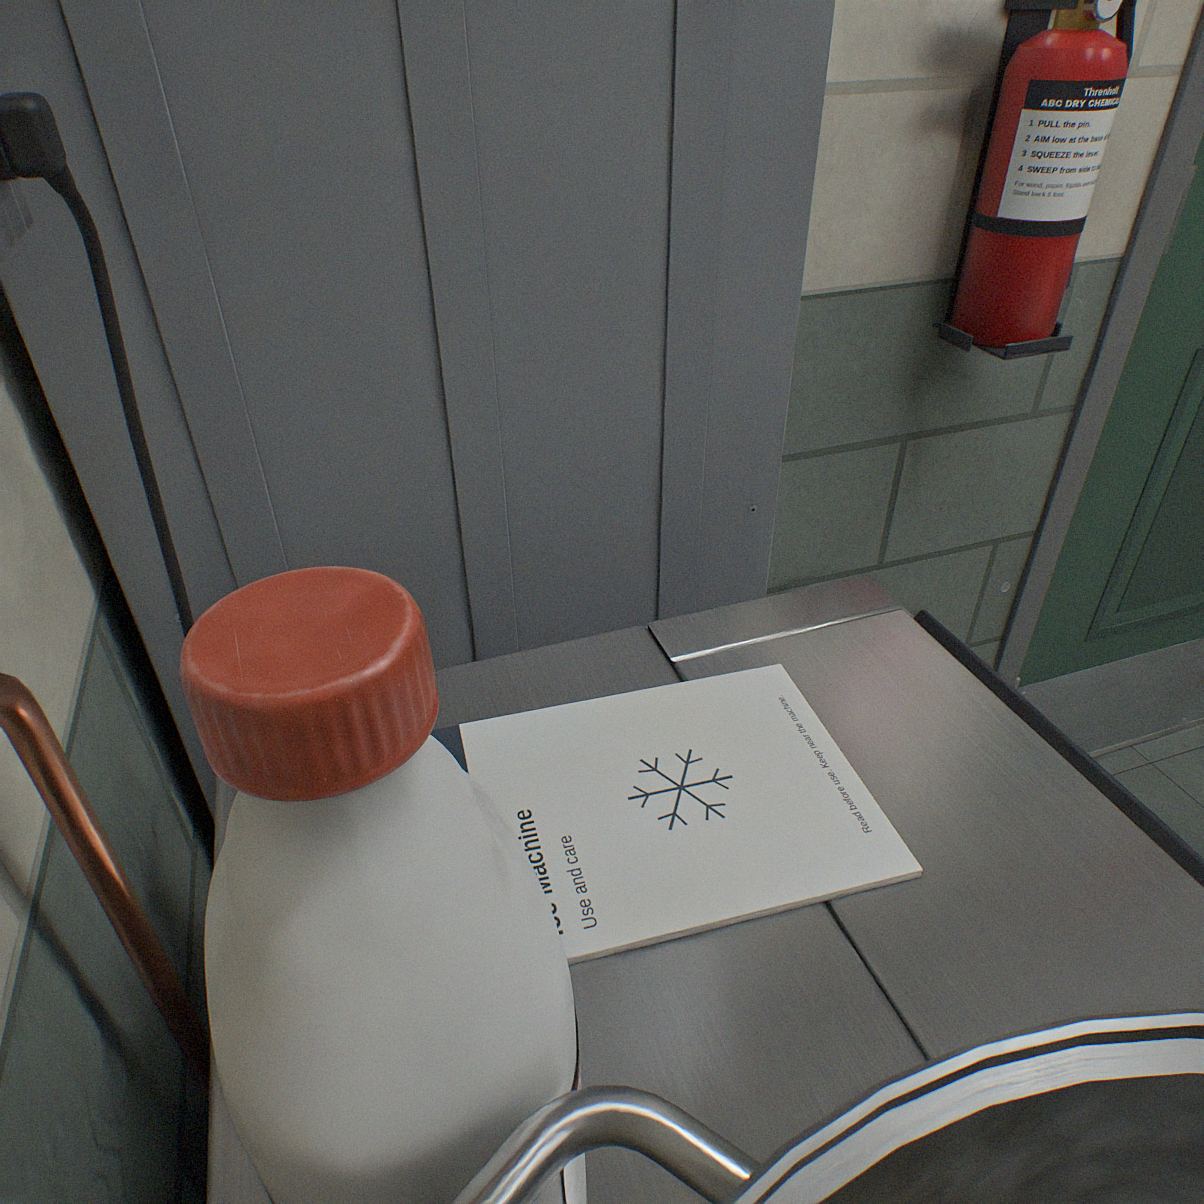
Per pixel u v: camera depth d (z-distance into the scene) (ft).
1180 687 5.600
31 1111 0.998
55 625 1.400
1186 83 3.196
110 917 1.121
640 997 1.064
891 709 1.477
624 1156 0.920
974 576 4.361
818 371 3.399
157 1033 1.481
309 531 1.686
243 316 1.441
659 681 1.545
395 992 0.415
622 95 1.447
